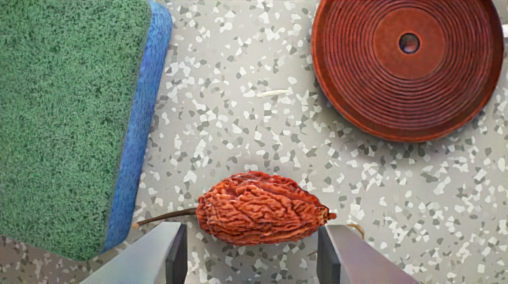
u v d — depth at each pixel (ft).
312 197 0.670
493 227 0.702
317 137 0.734
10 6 0.684
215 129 0.755
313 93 0.733
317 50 0.697
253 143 0.748
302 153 0.738
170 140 0.766
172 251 0.484
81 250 0.681
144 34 0.666
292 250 0.746
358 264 0.448
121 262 0.443
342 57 0.694
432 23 0.676
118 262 0.443
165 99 0.765
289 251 0.746
